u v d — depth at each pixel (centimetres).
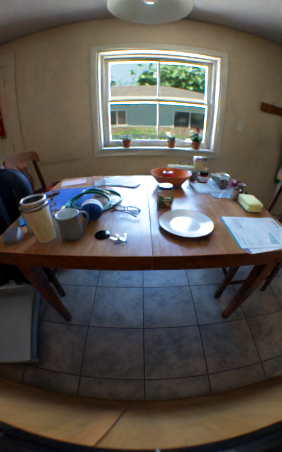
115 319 100.3
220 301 110.3
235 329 90.3
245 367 67.4
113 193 89.6
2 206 73.4
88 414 22.8
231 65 97.5
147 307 108.7
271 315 94.8
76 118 132.1
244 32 70.8
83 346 82.6
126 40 86.1
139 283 126.7
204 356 77.5
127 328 95.2
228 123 135.4
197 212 68.7
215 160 160.2
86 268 53.1
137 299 114.3
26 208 43.7
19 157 120.3
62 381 62.0
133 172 168.9
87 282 125.9
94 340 86.7
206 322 97.1
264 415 11.7
